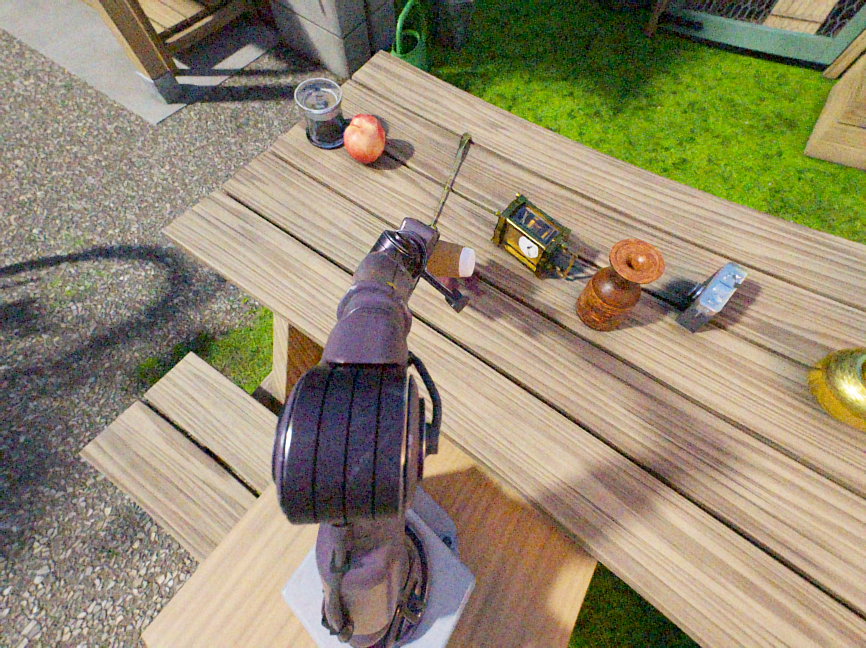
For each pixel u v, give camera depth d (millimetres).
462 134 946
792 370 681
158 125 2023
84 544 1222
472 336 698
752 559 560
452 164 900
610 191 863
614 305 636
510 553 714
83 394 1413
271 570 702
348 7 2016
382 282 300
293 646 660
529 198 854
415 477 188
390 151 916
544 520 738
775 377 675
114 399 1404
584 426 638
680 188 865
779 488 600
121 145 1951
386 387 192
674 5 2291
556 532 730
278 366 916
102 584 1180
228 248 779
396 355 224
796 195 1863
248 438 904
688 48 2368
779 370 680
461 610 536
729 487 597
